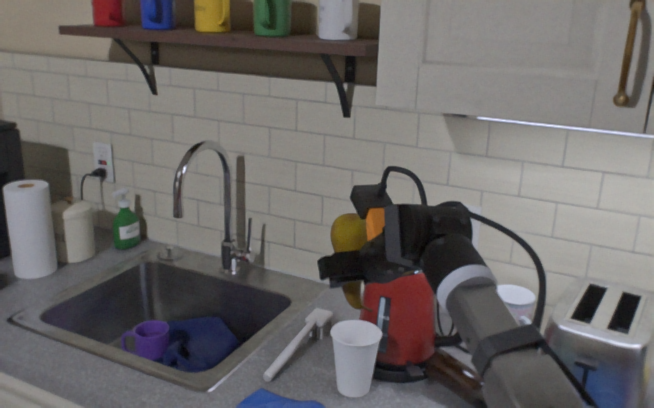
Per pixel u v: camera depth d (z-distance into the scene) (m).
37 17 1.803
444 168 1.349
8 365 1.217
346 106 1.400
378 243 0.720
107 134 1.783
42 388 1.185
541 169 1.256
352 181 1.460
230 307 1.580
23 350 1.240
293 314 1.400
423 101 1.009
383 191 0.778
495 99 0.956
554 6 0.887
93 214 1.896
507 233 0.631
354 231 0.824
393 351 1.163
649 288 1.220
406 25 0.990
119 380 1.153
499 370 0.497
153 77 1.652
